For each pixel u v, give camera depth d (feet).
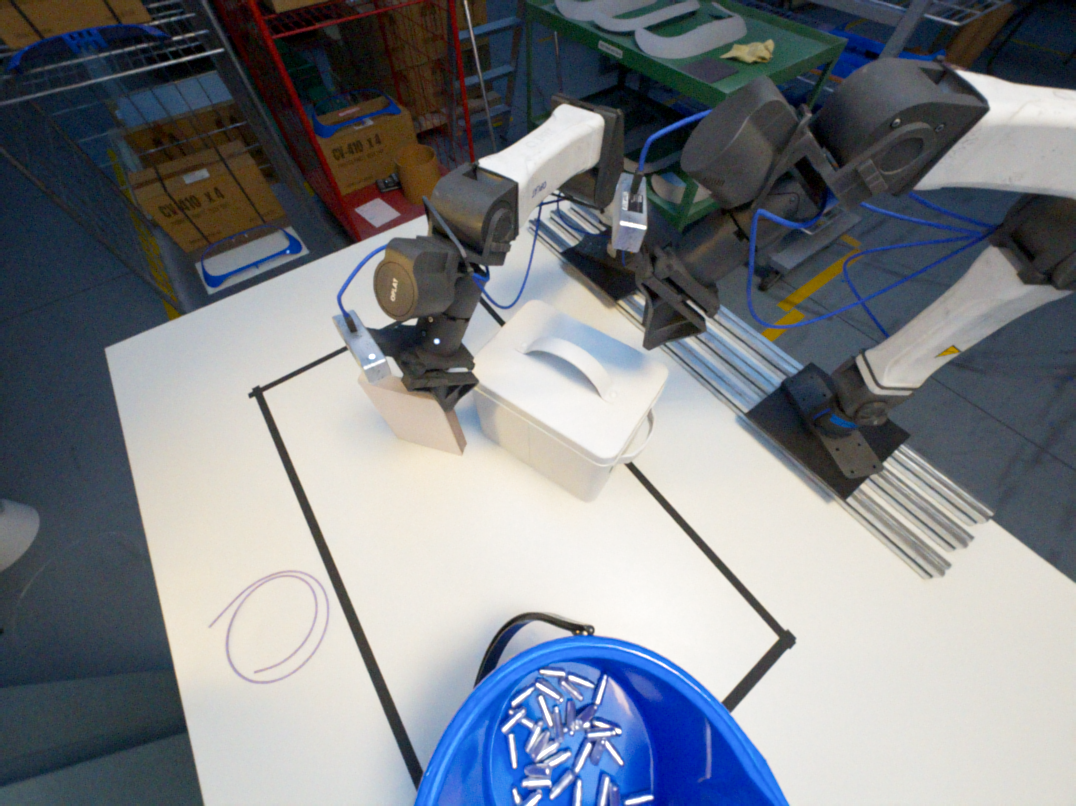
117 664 3.905
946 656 1.761
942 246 6.861
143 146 6.173
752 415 2.249
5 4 3.710
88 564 4.380
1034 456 4.894
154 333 2.766
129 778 1.786
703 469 2.215
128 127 5.548
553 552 2.001
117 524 4.598
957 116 0.821
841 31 4.966
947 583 1.910
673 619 1.845
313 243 6.246
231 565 1.987
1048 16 12.018
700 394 2.464
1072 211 1.097
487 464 2.245
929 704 1.676
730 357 2.483
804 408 2.231
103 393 5.519
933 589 1.897
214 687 1.734
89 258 6.952
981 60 10.550
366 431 2.359
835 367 5.602
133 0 4.107
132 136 6.029
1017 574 1.926
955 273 6.523
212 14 3.691
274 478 2.217
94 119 9.474
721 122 0.950
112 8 4.065
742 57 3.879
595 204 1.822
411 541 2.036
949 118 0.825
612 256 2.827
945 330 1.436
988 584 1.906
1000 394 5.348
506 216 1.236
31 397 5.498
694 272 1.230
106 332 6.084
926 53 4.835
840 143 0.931
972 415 5.191
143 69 3.703
